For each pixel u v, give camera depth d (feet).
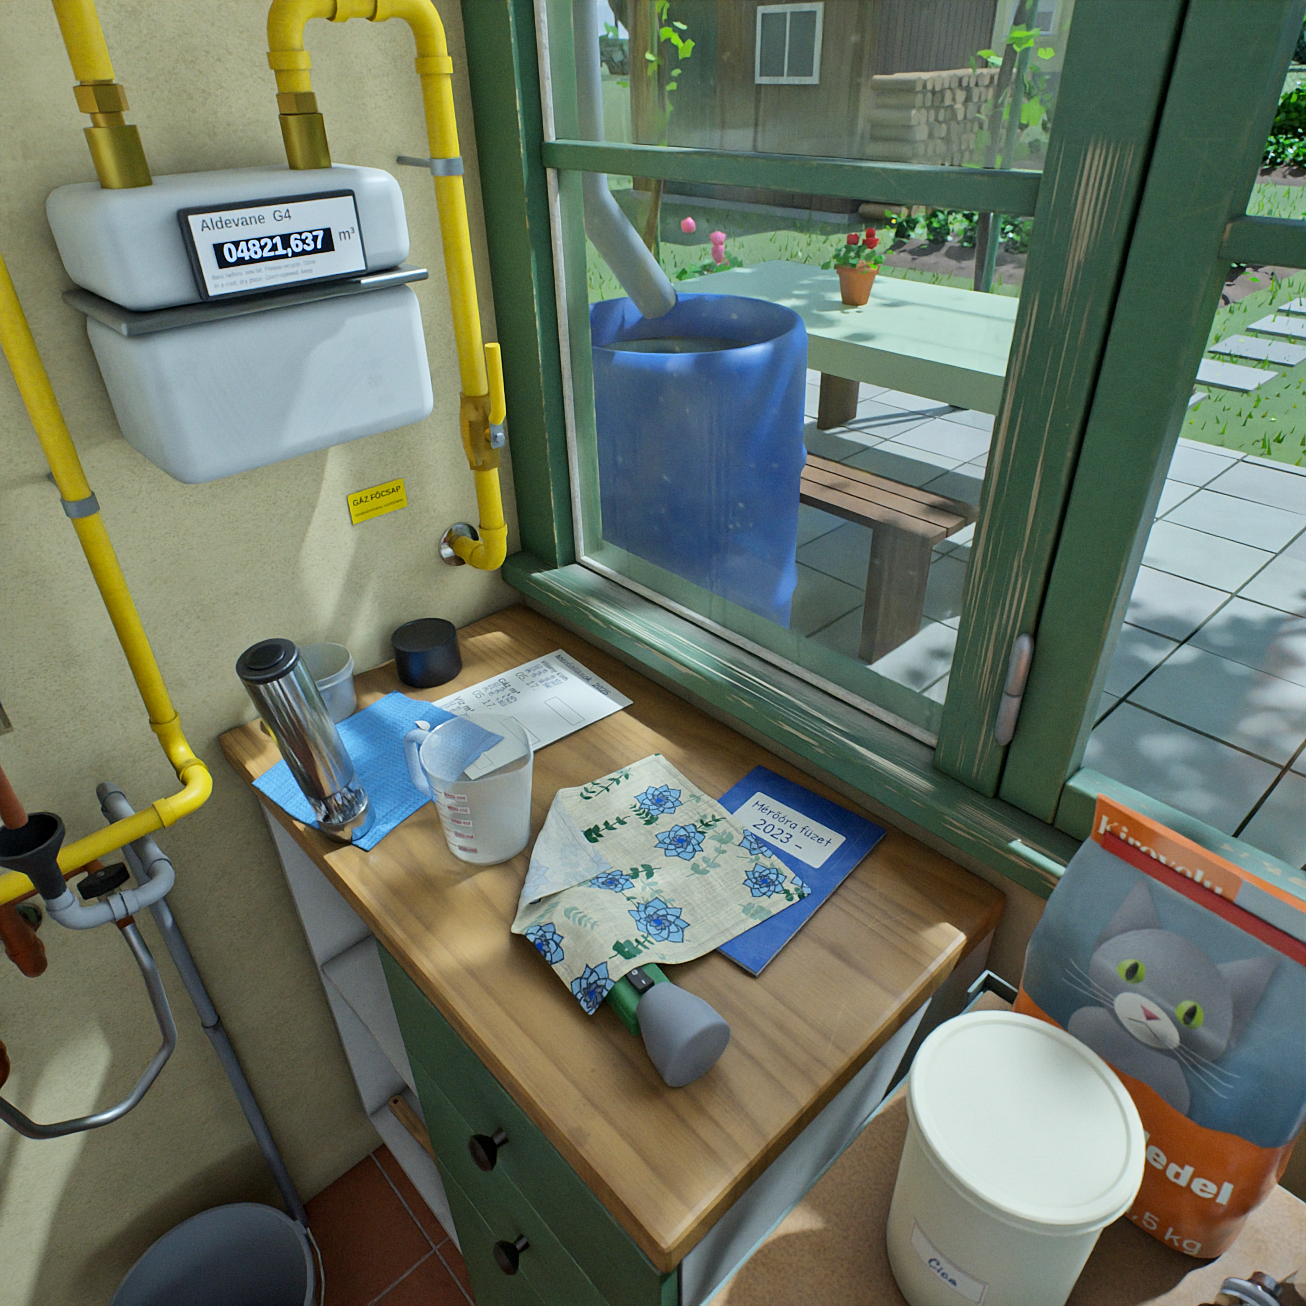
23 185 2.413
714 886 2.680
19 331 2.270
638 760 3.198
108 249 2.170
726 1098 2.165
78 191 2.286
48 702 2.953
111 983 3.502
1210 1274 1.886
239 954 3.862
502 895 2.702
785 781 3.059
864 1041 2.285
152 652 3.120
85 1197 3.804
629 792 3.056
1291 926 1.576
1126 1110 1.608
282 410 2.573
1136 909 1.773
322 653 3.574
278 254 2.367
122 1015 3.589
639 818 2.952
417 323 2.755
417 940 2.573
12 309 2.244
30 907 3.157
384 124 2.972
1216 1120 1.705
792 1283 1.891
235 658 3.334
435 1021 2.583
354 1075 4.542
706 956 2.503
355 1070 4.525
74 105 2.421
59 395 2.649
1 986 3.211
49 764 3.030
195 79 2.579
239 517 3.144
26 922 3.130
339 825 2.828
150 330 2.262
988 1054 1.710
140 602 3.029
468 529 3.798
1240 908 1.635
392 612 3.722
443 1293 4.394
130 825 2.702
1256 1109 1.662
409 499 3.573
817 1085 2.189
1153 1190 1.870
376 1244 4.583
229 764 3.484
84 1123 2.748
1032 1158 1.550
